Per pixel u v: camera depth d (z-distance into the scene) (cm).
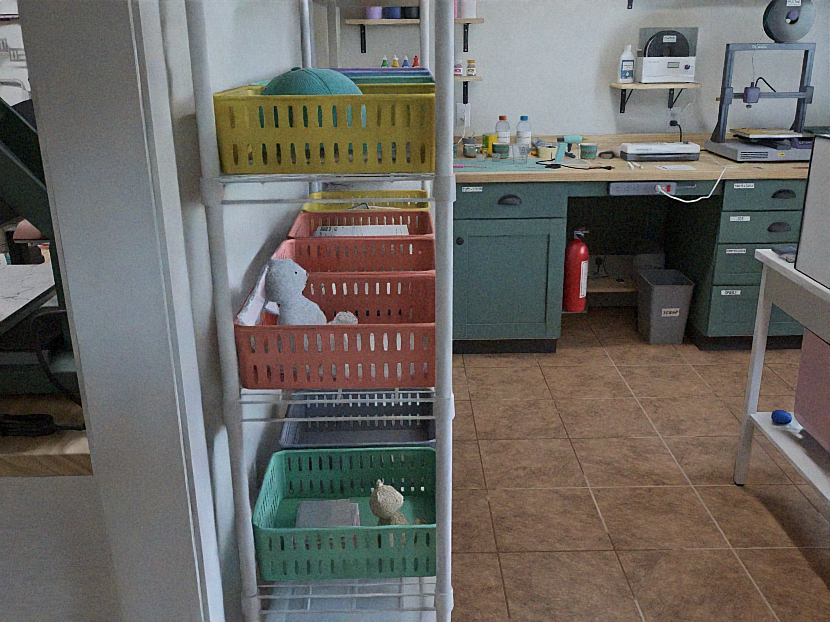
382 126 110.8
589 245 414.1
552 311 353.2
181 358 106.0
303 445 159.5
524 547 227.0
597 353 365.9
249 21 160.8
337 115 110.3
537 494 253.3
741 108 398.3
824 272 199.6
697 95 395.9
